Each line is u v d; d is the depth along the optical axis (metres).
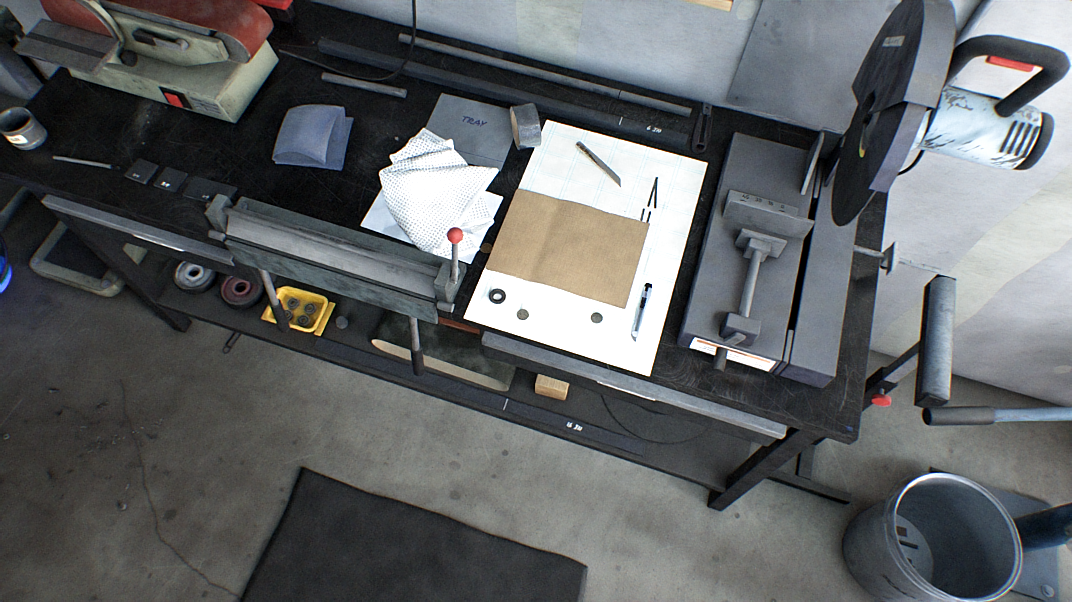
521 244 1.469
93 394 2.249
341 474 2.146
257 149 1.581
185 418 2.218
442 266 1.337
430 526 2.076
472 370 1.982
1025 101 1.048
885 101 1.068
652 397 1.461
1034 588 2.022
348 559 2.031
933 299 1.555
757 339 1.306
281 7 1.700
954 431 2.242
